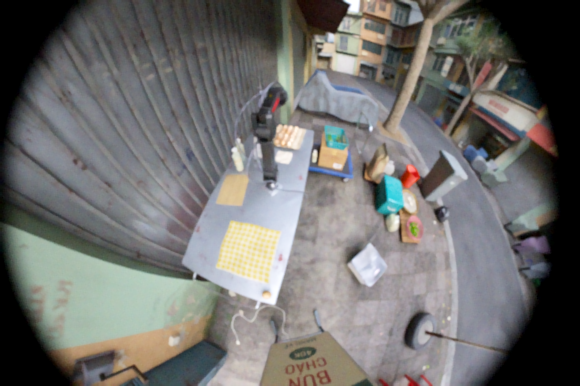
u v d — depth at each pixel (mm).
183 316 553
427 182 1432
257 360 658
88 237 155
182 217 790
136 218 429
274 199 814
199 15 231
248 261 626
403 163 2009
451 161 854
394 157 2101
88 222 168
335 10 852
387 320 740
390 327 674
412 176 1462
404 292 873
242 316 974
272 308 1029
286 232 703
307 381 192
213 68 606
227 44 589
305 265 1267
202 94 666
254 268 606
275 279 574
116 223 298
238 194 842
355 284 1085
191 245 669
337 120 2814
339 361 271
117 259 256
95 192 202
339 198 1669
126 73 164
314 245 1379
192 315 649
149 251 503
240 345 764
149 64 233
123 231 345
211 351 603
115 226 292
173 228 709
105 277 159
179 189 734
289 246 662
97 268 138
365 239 1348
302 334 840
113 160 259
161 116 439
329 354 355
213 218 763
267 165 694
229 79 831
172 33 213
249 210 783
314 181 1828
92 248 156
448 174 925
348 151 1892
